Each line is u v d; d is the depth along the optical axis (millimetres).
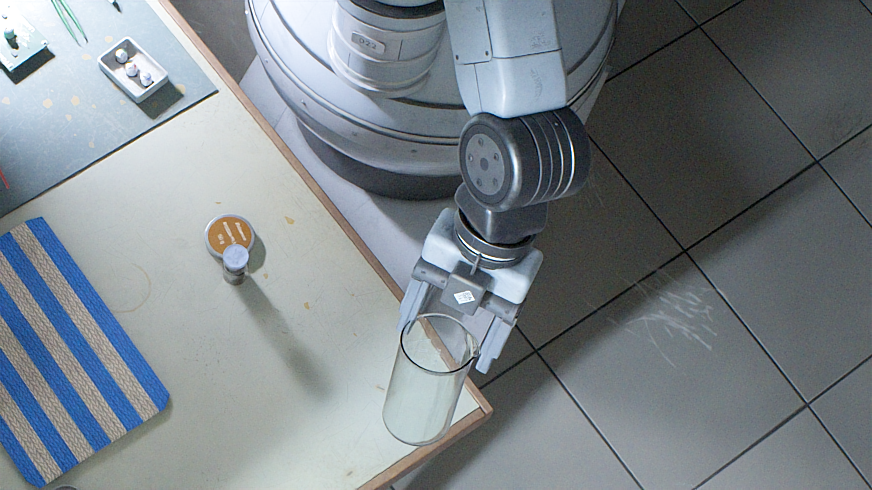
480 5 1171
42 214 1778
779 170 2680
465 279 1296
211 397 1714
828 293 2610
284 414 1709
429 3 1794
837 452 2525
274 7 2070
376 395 1716
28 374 1716
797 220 2651
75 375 1716
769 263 2625
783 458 2521
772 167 2681
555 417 2538
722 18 2774
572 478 2508
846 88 2735
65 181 1790
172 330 1737
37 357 1722
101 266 1759
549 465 2514
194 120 1815
